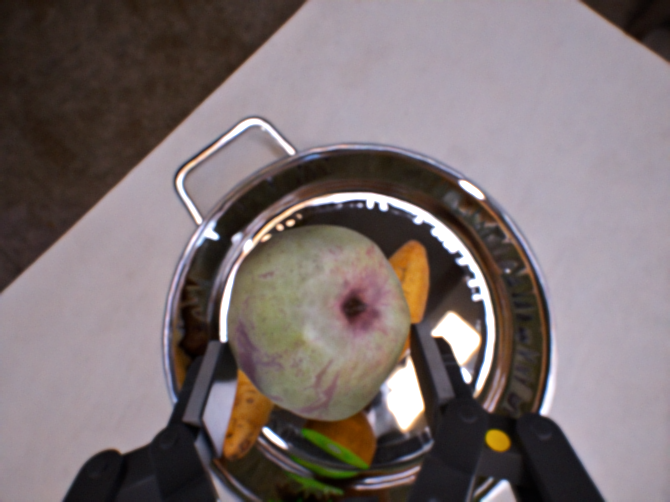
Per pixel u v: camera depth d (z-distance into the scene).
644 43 1.202
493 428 0.113
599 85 0.335
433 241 0.325
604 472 0.290
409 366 0.311
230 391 0.150
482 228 0.285
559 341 0.306
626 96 0.332
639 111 0.329
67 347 0.342
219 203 0.269
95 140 1.321
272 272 0.128
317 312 0.122
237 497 0.238
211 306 0.323
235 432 0.250
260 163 0.352
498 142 0.336
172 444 0.112
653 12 1.091
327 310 0.123
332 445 0.269
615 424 0.294
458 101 0.345
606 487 0.288
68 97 1.357
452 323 0.313
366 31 0.363
